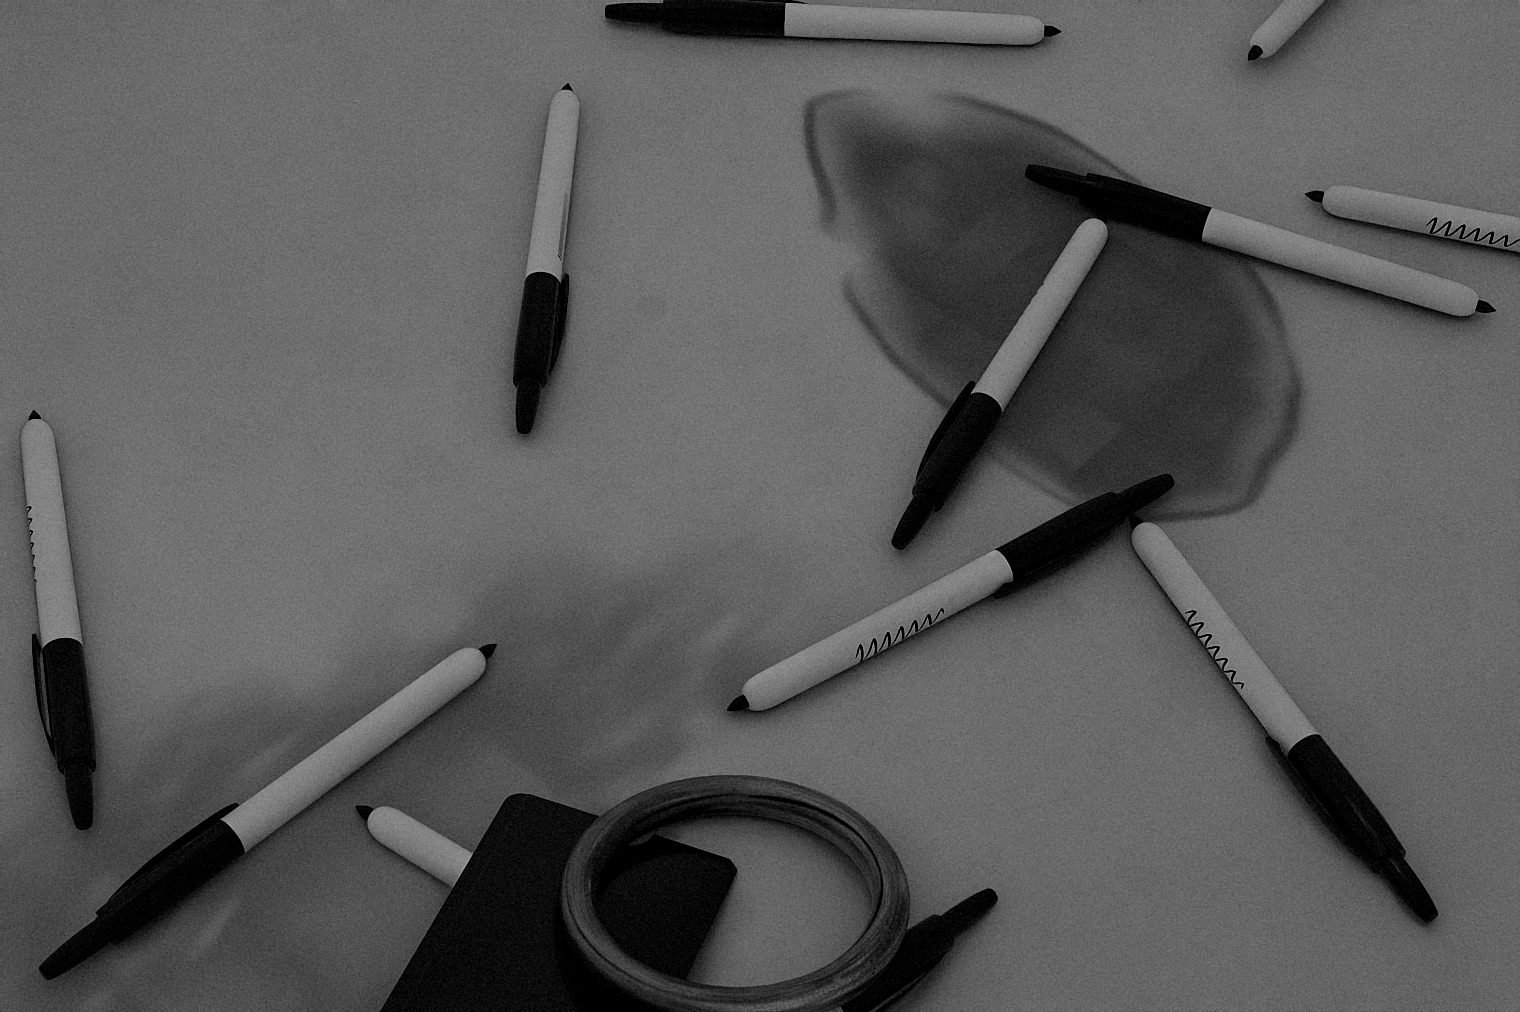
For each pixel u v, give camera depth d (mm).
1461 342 882
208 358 875
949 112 945
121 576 823
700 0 961
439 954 724
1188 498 843
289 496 842
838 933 751
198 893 756
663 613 816
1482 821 770
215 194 916
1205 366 874
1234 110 946
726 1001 703
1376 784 779
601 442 855
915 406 865
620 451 853
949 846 767
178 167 922
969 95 950
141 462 849
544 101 946
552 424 859
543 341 866
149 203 912
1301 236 894
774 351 878
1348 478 848
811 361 876
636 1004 709
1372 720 793
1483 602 819
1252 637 811
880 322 886
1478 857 763
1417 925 750
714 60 960
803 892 758
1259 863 764
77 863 761
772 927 752
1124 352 877
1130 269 899
